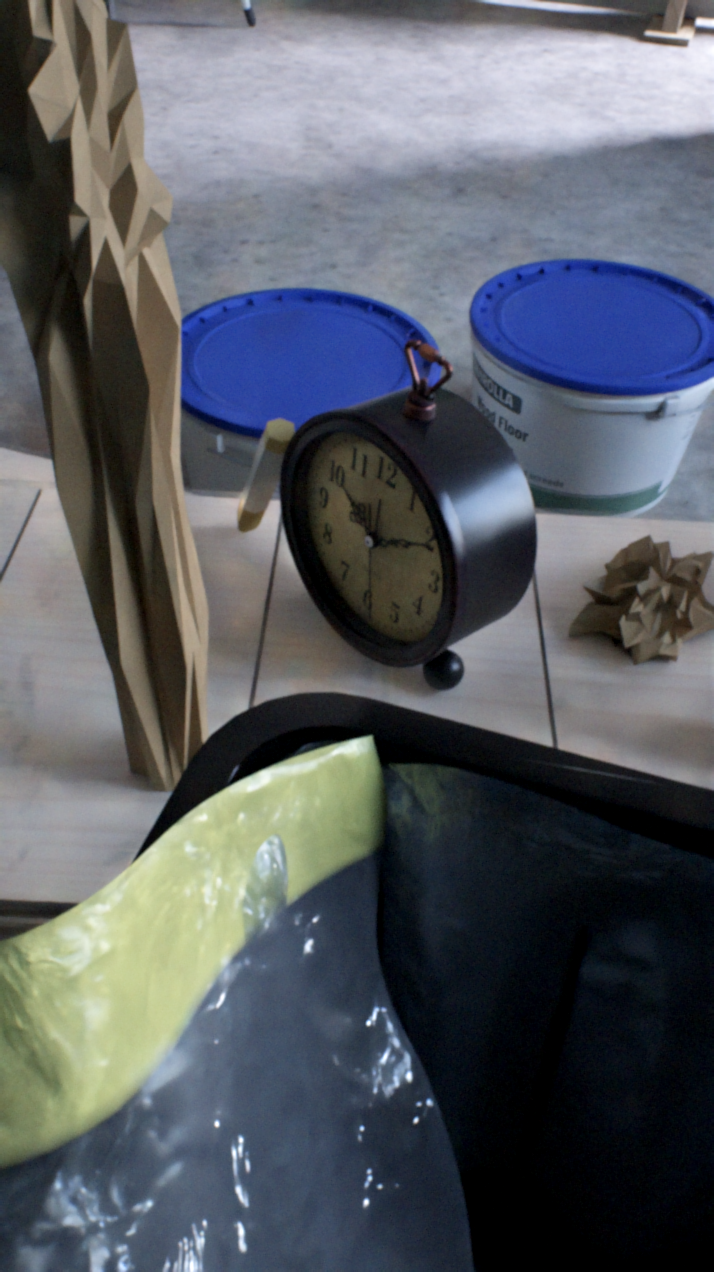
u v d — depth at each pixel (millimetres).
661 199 1881
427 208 1820
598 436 1067
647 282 1199
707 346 1090
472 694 490
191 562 363
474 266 1654
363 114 2172
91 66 235
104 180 253
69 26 230
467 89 2316
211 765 260
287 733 269
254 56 2442
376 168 1952
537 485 1142
